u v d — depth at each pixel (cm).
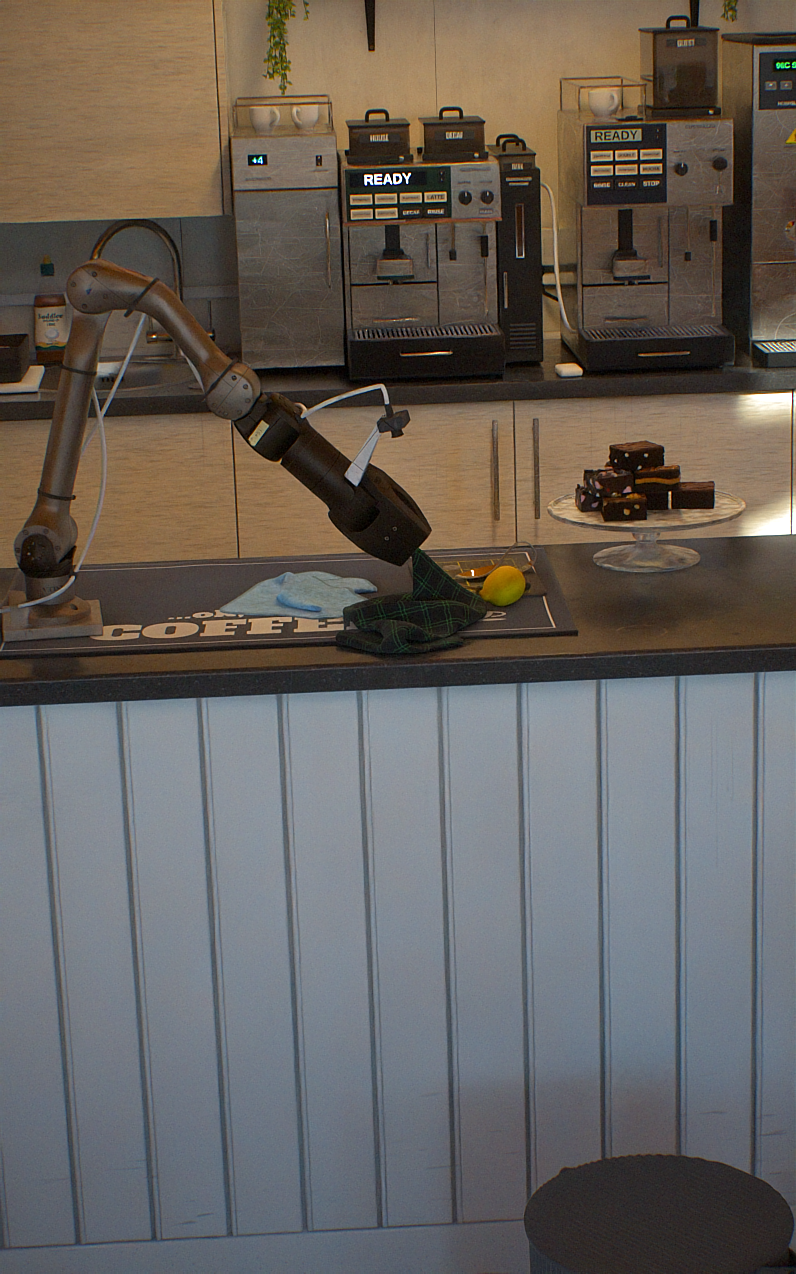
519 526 527.3
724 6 531.7
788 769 321.6
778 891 326.1
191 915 322.4
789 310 535.7
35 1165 330.7
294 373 537.2
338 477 320.5
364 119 559.8
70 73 522.1
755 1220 285.2
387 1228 336.0
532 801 320.8
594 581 348.7
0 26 518.7
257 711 315.4
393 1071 330.0
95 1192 332.3
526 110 561.3
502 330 534.3
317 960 325.1
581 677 313.6
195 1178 332.5
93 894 320.9
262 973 325.1
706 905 326.1
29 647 322.6
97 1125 329.6
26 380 527.8
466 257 530.1
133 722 314.9
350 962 325.4
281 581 349.6
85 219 530.4
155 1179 332.2
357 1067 329.5
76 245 563.7
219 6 520.1
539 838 322.2
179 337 318.7
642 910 325.8
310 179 523.2
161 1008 325.6
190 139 527.1
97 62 521.8
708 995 329.6
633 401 521.4
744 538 371.6
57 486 324.9
